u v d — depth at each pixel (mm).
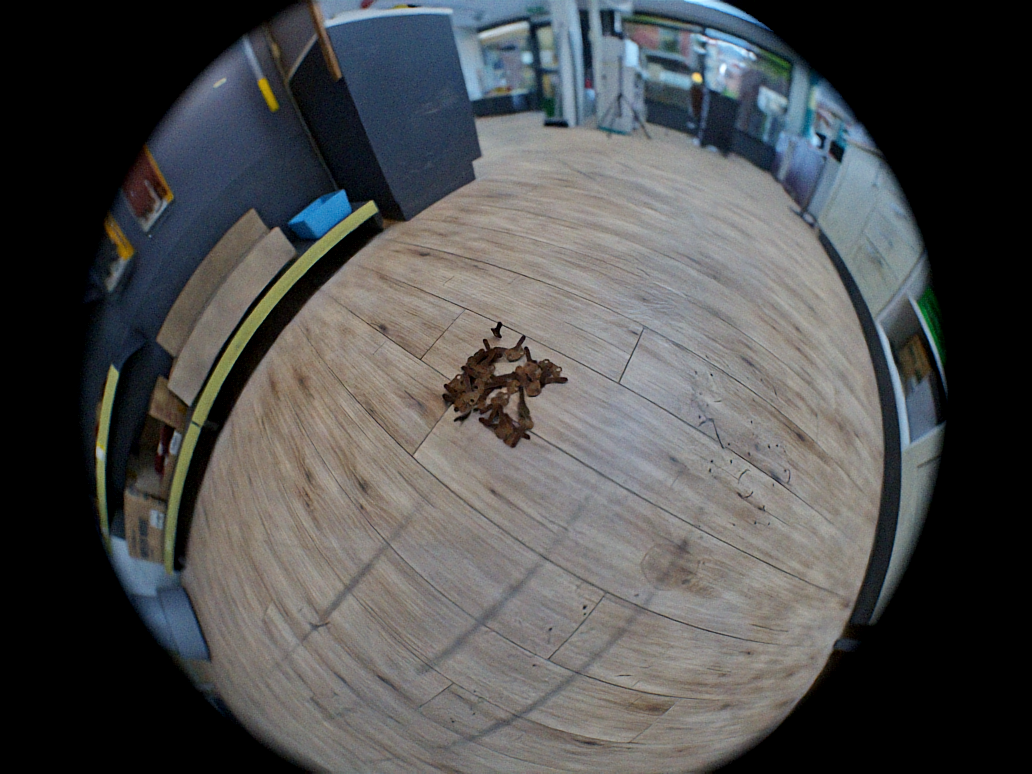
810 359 311
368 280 594
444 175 723
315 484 353
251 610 203
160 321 225
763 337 360
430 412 389
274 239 421
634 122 1458
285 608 228
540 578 261
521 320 446
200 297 354
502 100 2684
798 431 262
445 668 198
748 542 215
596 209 616
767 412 296
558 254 523
